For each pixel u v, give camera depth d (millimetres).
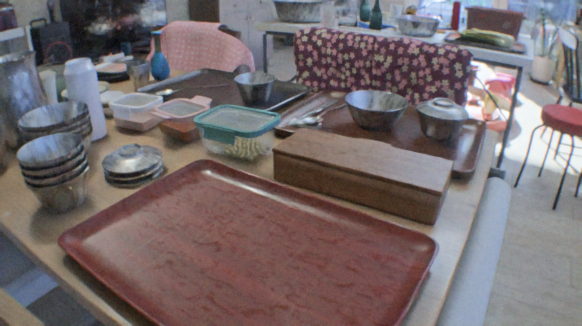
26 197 601
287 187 591
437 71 922
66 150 592
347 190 591
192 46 1357
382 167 574
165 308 400
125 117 815
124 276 441
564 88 2323
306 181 623
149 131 844
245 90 951
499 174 764
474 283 498
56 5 2497
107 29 2755
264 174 674
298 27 2154
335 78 1096
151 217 548
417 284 410
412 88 976
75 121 649
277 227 530
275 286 433
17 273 797
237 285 434
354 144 644
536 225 1723
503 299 1330
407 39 966
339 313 398
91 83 747
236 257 476
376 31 1968
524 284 1389
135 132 840
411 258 472
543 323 1211
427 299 420
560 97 2410
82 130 668
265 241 504
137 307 378
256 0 3829
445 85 921
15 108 733
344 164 582
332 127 840
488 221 620
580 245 1572
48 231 522
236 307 405
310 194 572
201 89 1091
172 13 3457
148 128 845
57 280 461
